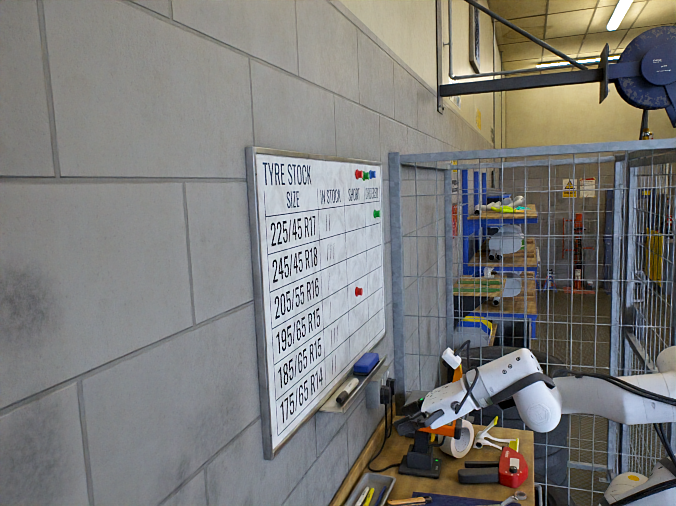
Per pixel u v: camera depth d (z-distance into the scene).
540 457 2.660
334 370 1.369
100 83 0.635
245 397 0.964
